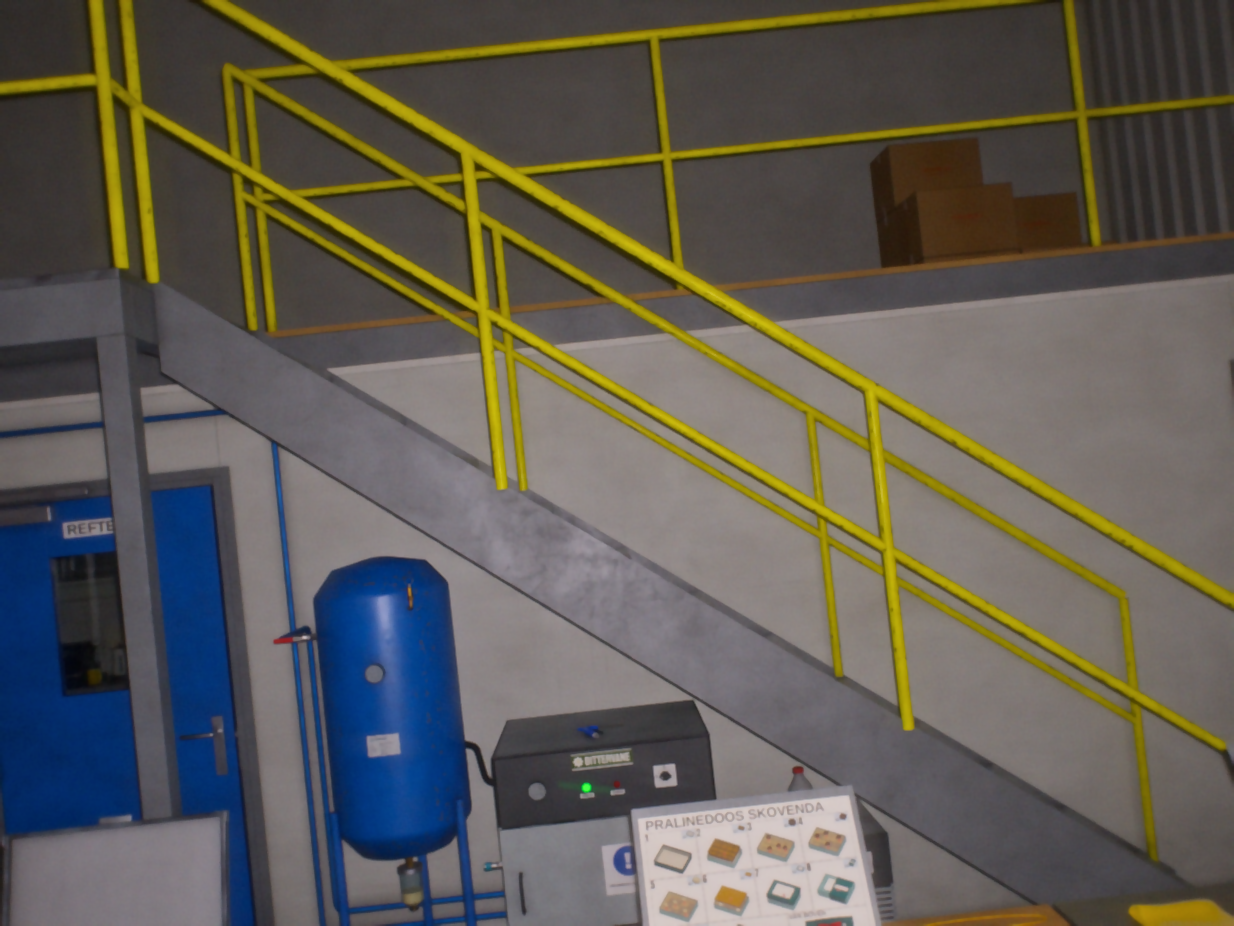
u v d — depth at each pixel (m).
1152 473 4.510
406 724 3.802
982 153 8.169
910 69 8.175
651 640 3.417
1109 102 8.065
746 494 4.416
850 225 8.143
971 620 4.420
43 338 3.160
